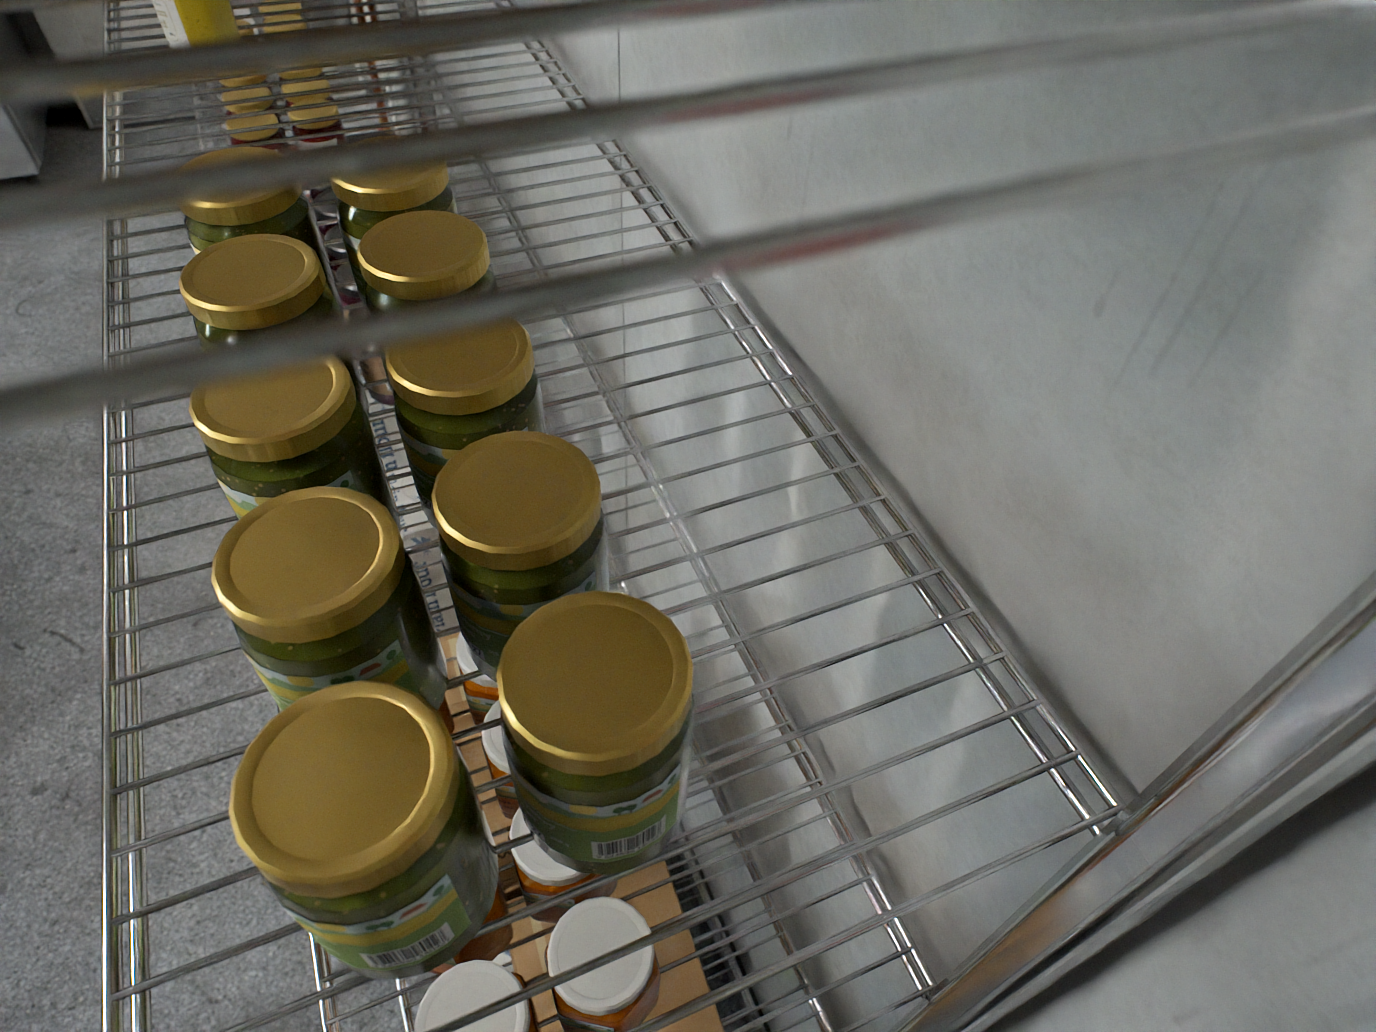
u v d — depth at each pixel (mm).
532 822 332
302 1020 1344
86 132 3091
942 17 379
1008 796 502
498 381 385
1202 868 326
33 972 1373
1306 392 276
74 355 2320
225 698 397
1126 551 365
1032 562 424
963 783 547
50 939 1404
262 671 329
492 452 357
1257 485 300
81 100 3022
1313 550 288
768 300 614
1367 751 252
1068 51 110
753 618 834
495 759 619
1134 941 432
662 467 982
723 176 627
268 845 251
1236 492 309
